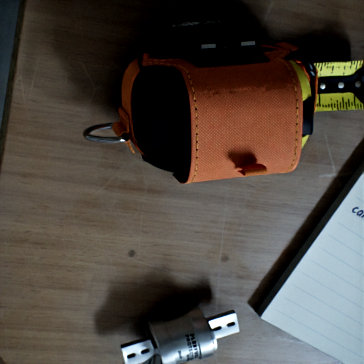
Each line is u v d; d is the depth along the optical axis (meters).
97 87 0.412
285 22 0.427
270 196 0.457
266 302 0.474
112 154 0.425
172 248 0.451
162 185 0.438
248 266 0.468
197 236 0.453
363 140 0.461
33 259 0.432
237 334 0.481
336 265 0.474
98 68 0.409
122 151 0.426
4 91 0.601
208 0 0.412
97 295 0.449
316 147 0.455
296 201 0.462
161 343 0.438
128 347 0.445
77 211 0.430
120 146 0.425
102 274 0.445
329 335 0.488
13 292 0.435
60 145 0.416
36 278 0.436
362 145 0.462
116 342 0.461
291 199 0.461
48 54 0.400
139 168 0.431
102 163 0.425
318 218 0.470
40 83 0.404
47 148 0.415
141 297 0.456
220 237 0.457
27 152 0.413
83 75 0.408
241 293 0.472
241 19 0.420
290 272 0.469
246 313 0.477
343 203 0.462
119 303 0.454
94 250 0.440
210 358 0.481
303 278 0.471
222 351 0.482
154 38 0.411
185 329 0.443
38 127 0.410
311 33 0.432
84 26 0.400
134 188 0.434
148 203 0.439
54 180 0.421
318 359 0.502
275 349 0.491
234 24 0.420
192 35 0.416
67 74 0.406
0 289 0.433
